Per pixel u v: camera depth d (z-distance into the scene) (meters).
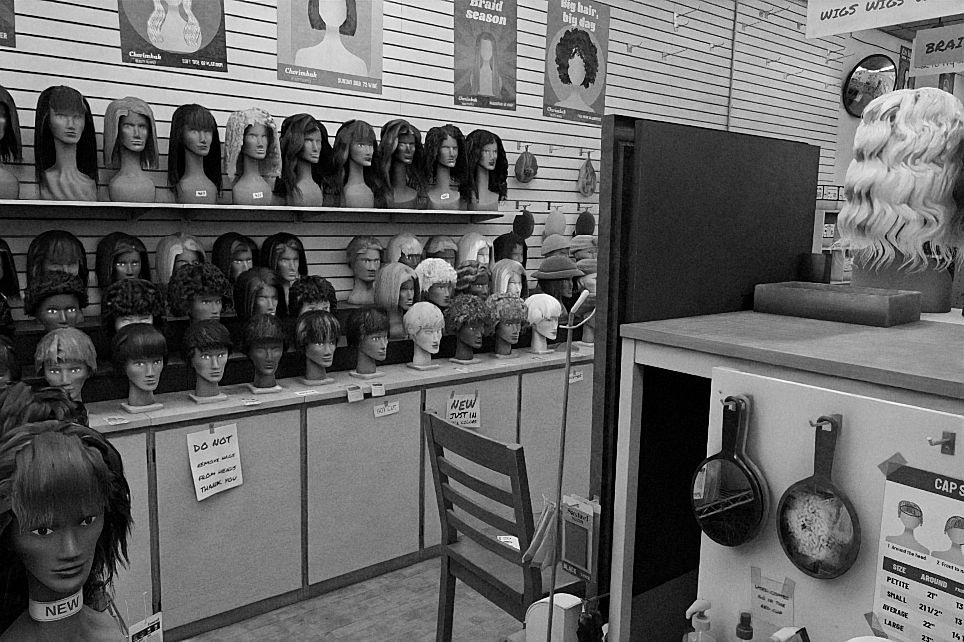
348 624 3.084
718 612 1.351
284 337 3.111
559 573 2.112
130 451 2.722
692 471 1.766
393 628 3.063
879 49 7.846
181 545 2.882
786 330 1.512
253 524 3.058
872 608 1.137
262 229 3.897
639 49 5.535
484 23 4.625
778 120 6.810
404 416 3.465
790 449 1.222
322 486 3.238
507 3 4.717
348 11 4.050
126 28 3.385
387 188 4.167
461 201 4.680
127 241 3.260
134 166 3.287
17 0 3.119
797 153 1.889
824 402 1.173
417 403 3.503
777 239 1.878
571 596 1.759
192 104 3.414
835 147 7.516
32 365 3.018
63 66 3.251
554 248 4.910
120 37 3.374
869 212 1.872
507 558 2.030
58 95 3.017
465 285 4.115
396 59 4.286
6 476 1.137
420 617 3.150
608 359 1.618
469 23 4.555
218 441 2.923
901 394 1.134
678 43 5.805
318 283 3.461
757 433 1.266
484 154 4.420
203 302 3.132
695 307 1.696
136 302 2.943
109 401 2.960
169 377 3.108
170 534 2.850
